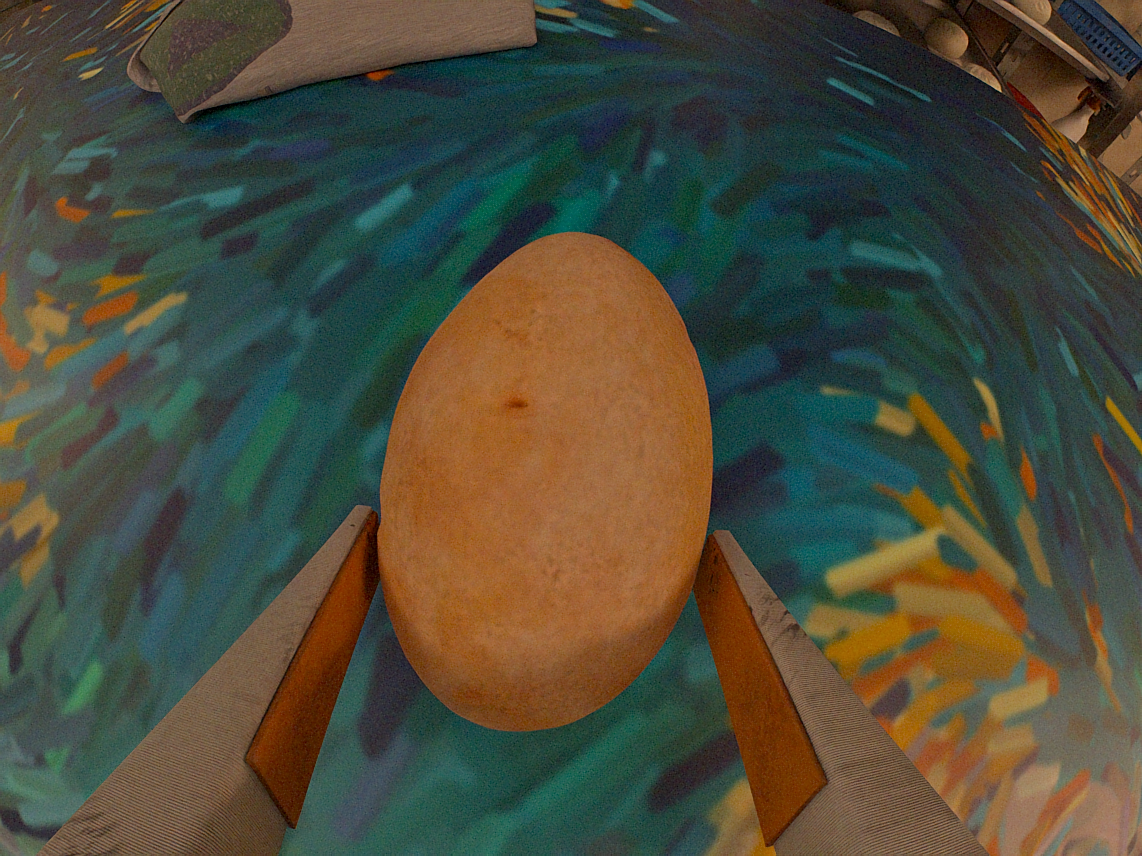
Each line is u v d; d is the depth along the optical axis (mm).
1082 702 120
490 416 80
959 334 173
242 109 191
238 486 132
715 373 156
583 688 80
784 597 133
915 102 238
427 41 192
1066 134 748
